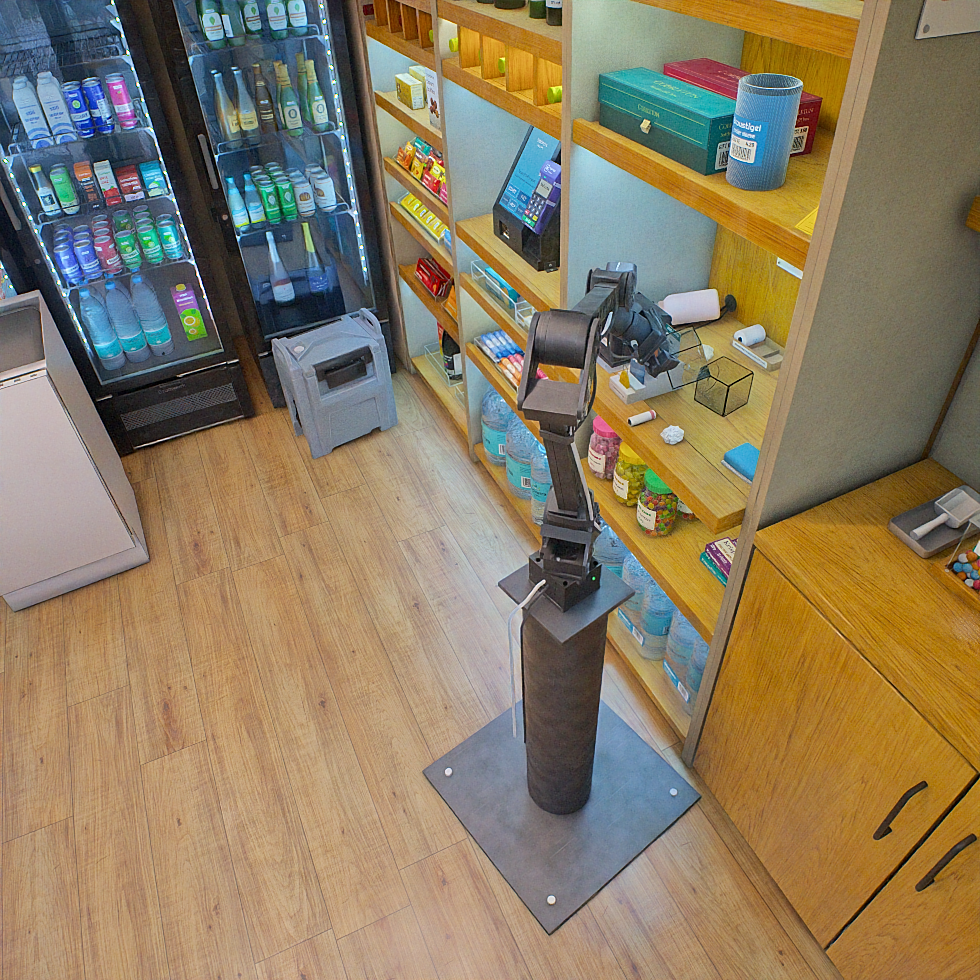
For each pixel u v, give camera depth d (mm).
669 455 1410
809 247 970
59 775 1933
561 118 1448
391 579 2398
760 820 1561
